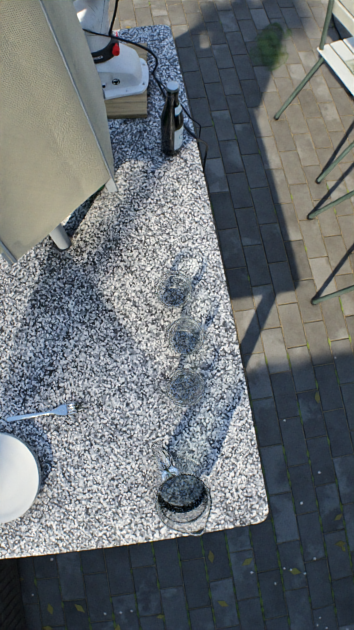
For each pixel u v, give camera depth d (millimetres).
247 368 1649
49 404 888
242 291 1727
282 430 1590
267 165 1877
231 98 1973
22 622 1360
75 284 955
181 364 910
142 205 1004
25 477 825
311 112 1957
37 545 816
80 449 865
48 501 838
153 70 1049
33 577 1452
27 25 314
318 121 1944
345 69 1496
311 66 2035
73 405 888
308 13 2142
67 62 384
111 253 973
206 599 1436
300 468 1554
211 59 2039
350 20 1261
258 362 1655
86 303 943
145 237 983
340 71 1494
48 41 340
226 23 2110
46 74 368
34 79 364
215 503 839
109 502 839
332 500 1523
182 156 1039
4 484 823
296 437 1583
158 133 1057
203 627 1410
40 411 884
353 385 1631
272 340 1676
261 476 852
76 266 965
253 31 2095
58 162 474
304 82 1712
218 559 1473
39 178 474
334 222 1807
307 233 1792
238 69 2022
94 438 871
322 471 1550
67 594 1438
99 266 965
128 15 2124
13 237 532
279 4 2157
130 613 1423
